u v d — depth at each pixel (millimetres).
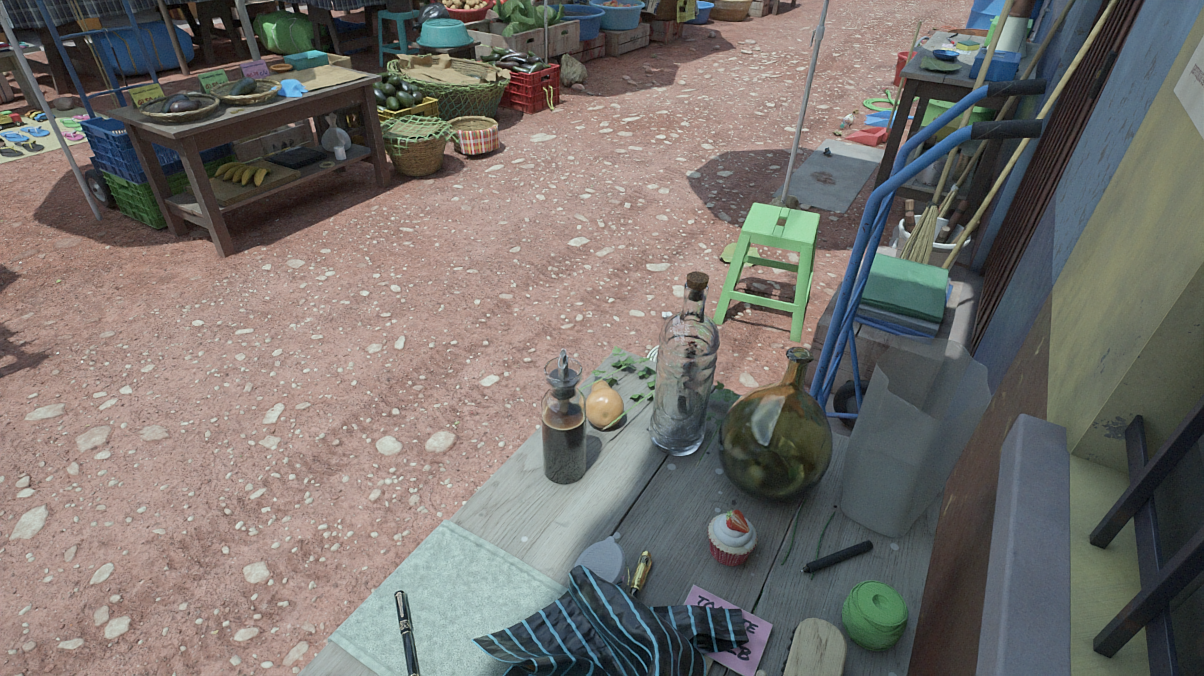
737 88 5463
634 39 6714
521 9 5350
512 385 2256
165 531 1722
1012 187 2729
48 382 2199
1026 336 1109
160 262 2875
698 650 762
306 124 3770
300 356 2348
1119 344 634
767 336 2519
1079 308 831
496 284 2792
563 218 3341
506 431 2064
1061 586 541
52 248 2946
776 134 4517
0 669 1424
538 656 724
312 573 1637
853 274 1421
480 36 5120
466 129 4154
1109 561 561
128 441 1989
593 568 804
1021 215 2378
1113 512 551
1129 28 1683
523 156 4048
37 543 1684
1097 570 554
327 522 1764
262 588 1599
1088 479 639
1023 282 1346
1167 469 507
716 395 1122
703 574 854
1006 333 1308
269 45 5921
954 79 2891
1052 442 681
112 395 2149
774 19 8171
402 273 2846
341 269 2862
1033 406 866
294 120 2995
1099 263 818
